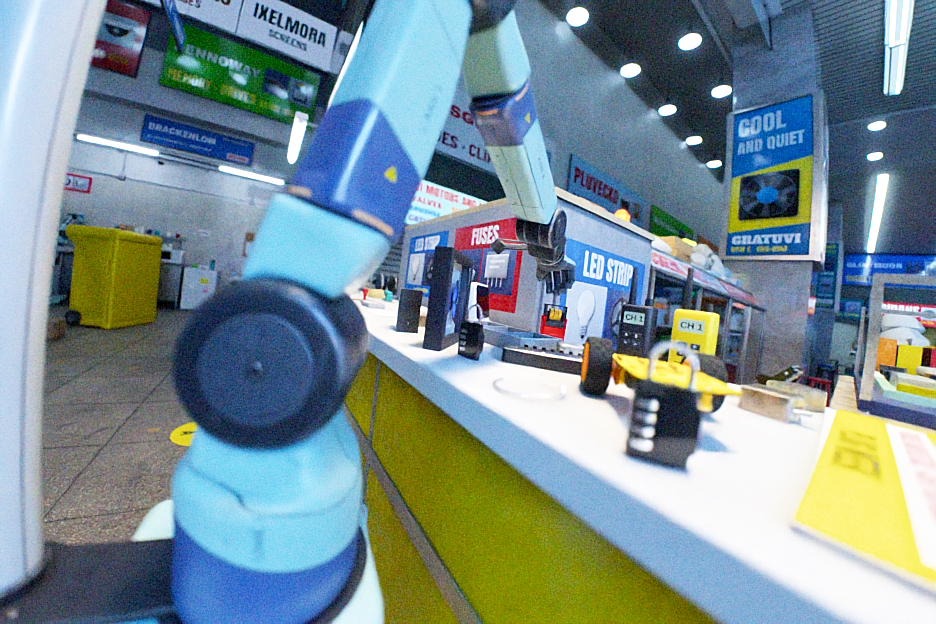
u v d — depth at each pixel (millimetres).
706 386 219
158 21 5335
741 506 148
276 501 186
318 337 192
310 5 6801
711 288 1672
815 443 243
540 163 417
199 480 185
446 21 224
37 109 157
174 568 188
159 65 5440
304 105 6899
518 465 232
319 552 200
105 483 1181
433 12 214
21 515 167
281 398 187
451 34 232
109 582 190
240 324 182
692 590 129
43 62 155
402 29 206
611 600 176
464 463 321
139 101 5110
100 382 2100
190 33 5597
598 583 185
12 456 163
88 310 3478
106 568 199
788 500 154
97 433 1505
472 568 290
